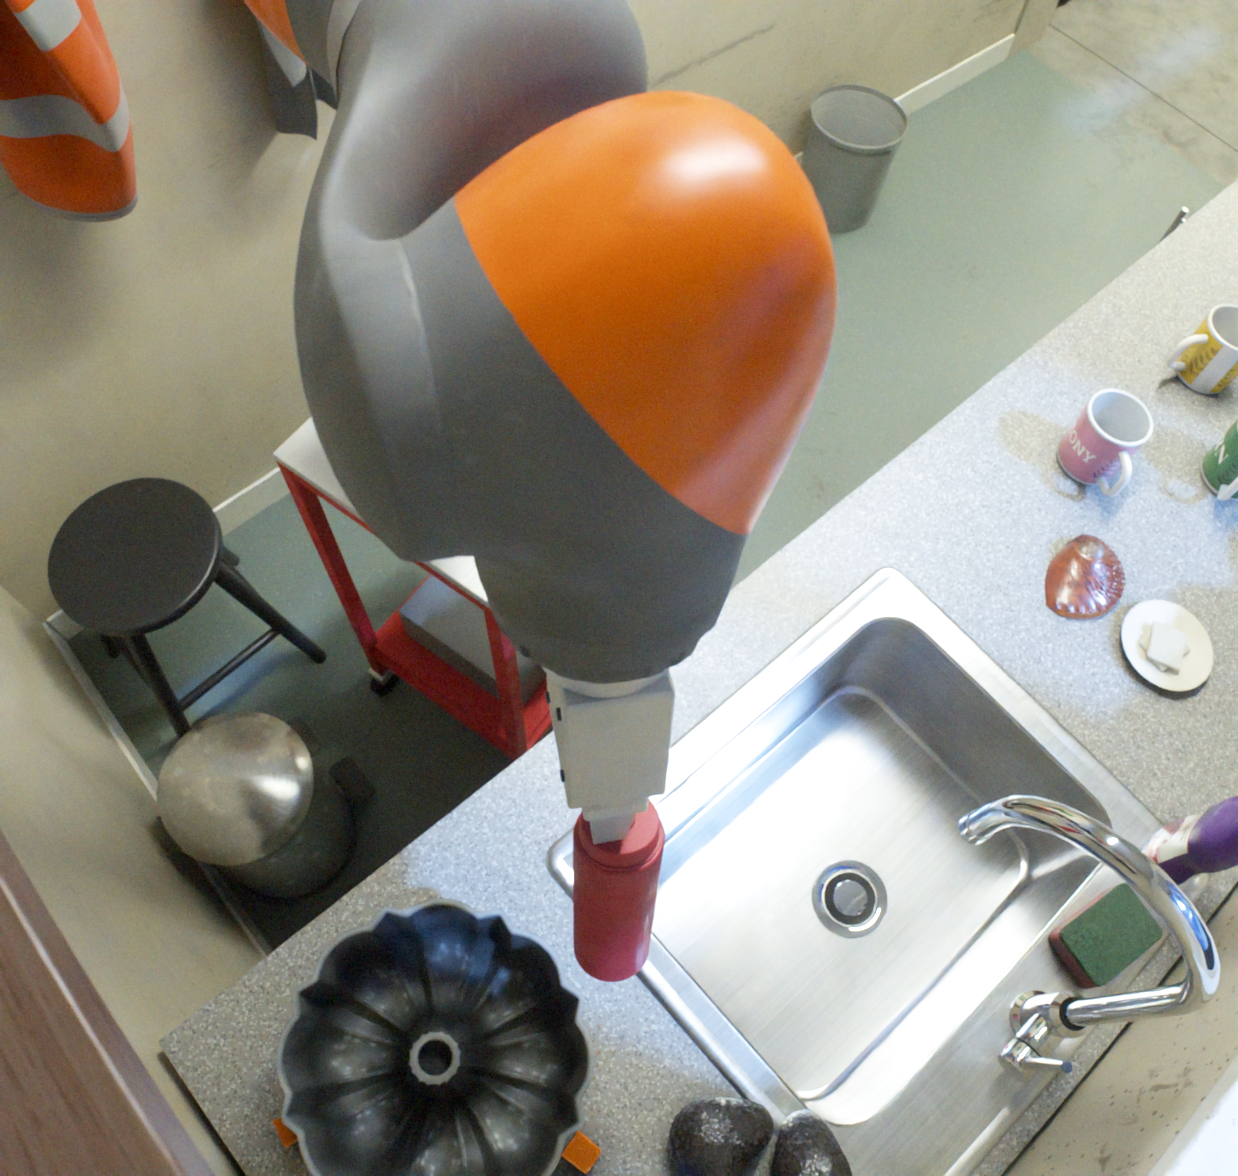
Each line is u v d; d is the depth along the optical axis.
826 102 2.466
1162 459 1.224
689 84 2.085
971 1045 0.903
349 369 0.269
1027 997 0.917
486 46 0.350
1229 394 1.281
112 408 1.650
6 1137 0.229
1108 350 1.300
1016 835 1.168
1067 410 1.249
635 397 0.264
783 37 2.181
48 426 1.578
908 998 1.082
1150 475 1.211
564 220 0.259
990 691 1.066
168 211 1.449
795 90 2.377
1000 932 1.060
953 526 1.160
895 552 1.140
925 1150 0.861
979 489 1.186
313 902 1.786
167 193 1.424
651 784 0.469
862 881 1.138
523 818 0.982
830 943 1.106
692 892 1.124
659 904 1.116
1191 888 0.978
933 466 1.196
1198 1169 0.625
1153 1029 0.883
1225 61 3.124
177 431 1.801
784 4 2.092
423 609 1.709
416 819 1.866
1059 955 0.941
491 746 1.938
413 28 0.346
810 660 1.071
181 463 1.870
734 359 0.267
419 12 0.346
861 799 1.182
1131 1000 0.735
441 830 0.972
